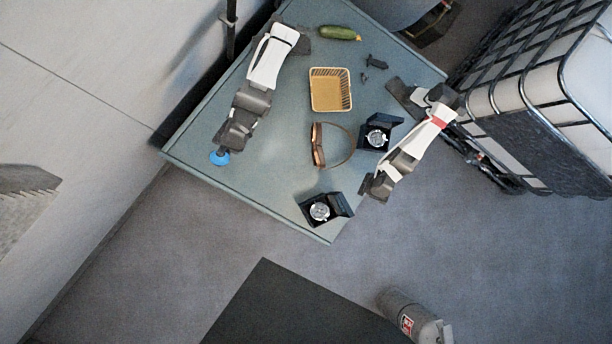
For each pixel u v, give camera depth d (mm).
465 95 2150
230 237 2277
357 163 1463
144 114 1061
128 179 1455
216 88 1305
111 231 1925
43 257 1156
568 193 2255
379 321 2570
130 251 2115
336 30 1384
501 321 2879
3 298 1082
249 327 2311
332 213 1431
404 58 1519
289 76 1381
